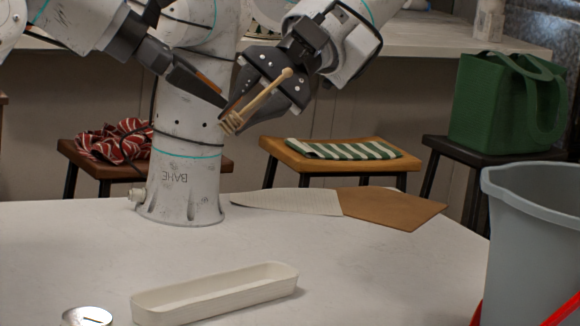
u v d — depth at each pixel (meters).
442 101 4.172
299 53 1.429
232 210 2.134
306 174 3.228
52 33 1.337
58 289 1.683
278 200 2.219
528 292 1.484
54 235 1.895
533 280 1.476
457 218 4.363
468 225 3.559
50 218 1.972
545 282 1.464
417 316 1.749
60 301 1.642
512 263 1.503
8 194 3.495
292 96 1.434
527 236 1.474
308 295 1.779
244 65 1.435
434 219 2.230
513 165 1.633
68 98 3.496
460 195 4.336
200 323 1.629
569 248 1.436
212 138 2.004
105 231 1.944
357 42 1.451
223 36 1.966
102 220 1.995
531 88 3.457
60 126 3.510
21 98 3.425
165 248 1.901
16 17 1.265
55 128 3.504
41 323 1.563
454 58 4.132
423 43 3.722
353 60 1.466
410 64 4.056
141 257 1.848
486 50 3.567
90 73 3.505
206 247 1.929
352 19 1.465
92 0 1.312
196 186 2.014
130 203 2.102
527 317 1.491
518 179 1.648
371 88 4.008
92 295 1.677
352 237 2.069
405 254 2.015
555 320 1.438
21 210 1.993
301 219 2.132
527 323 1.493
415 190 4.234
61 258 1.801
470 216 3.552
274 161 3.411
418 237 2.113
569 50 5.138
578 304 1.431
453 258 2.024
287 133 3.901
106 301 1.663
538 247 1.463
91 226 1.959
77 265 1.782
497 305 1.540
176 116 1.980
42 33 3.101
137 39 1.346
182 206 2.014
